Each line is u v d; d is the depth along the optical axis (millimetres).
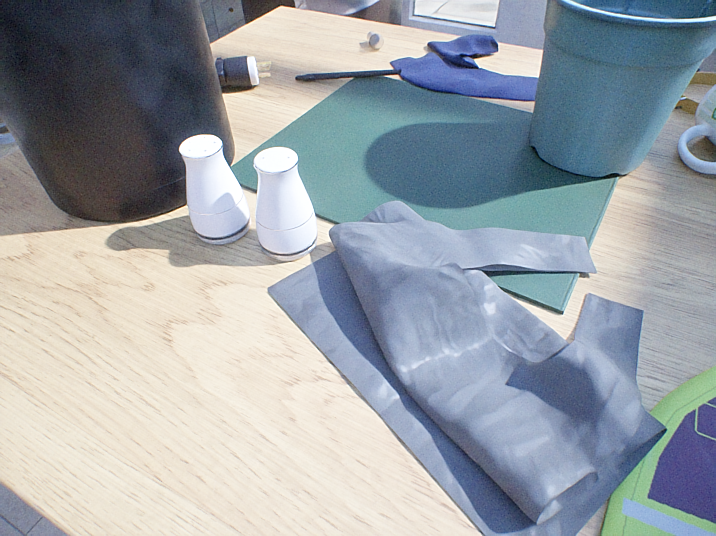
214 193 404
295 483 290
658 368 339
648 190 482
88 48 354
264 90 653
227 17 2807
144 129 410
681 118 580
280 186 376
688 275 401
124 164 421
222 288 402
